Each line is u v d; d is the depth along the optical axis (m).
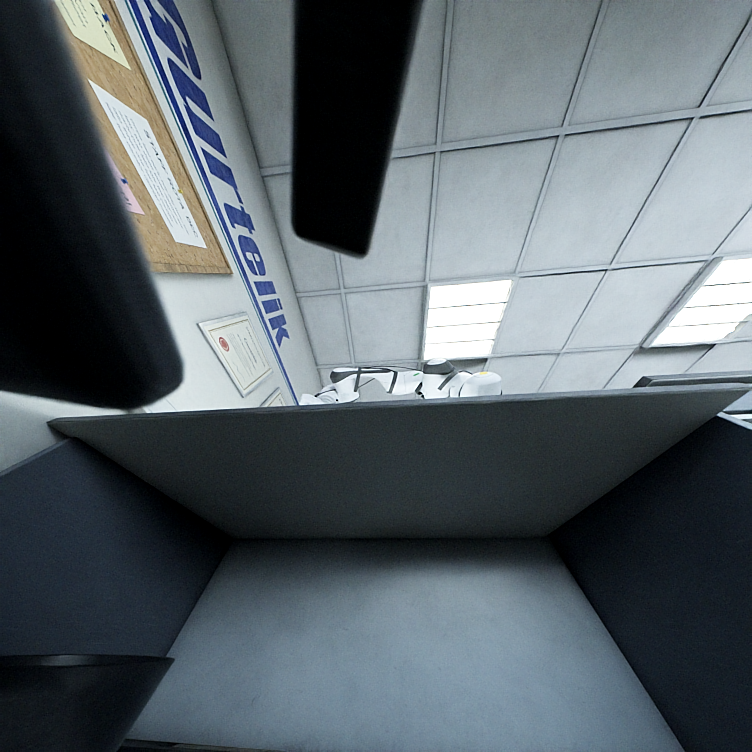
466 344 1.994
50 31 0.061
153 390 0.127
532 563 0.778
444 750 0.487
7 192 0.065
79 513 0.479
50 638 0.433
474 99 1.110
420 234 1.481
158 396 0.132
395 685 0.570
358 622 0.681
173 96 0.761
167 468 0.561
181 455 0.520
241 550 0.900
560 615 0.657
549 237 1.476
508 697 0.540
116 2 0.602
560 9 0.949
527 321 1.858
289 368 1.601
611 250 1.516
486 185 1.316
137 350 0.109
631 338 1.938
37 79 0.061
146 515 0.610
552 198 1.347
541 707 0.524
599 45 1.003
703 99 1.093
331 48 0.126
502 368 2.178
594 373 2.192
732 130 1.157
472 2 0.943
